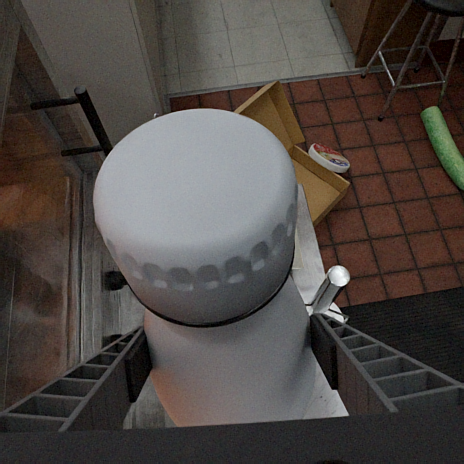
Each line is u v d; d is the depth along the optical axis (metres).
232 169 0.081
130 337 0.140
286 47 2.225
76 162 0.596
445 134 1.810
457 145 1.889
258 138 0.085
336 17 2.316
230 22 2.339
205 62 2.205
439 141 1.814
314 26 2.290
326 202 1.791
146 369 0.136
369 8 1.821
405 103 2.014
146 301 0.093
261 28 2.303
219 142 0.085
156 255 0.073
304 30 2.279
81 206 0.589
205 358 0.116
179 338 0.115
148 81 1.659
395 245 1.689
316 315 0.144
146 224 0.075
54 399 0.092
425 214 1.743
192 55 2.234
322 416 0.612
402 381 0.088
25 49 0.414
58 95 0.477
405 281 1.620
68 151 0.530
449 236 1.693
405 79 2.083
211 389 0.126
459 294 1.575
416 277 1.624
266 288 0.090
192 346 0.115
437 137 1.825
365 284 1.624
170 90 2.129
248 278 0.080
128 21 1.400
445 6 1.432
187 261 0.073
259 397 0.133
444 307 1.557
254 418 0.143
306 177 1.852
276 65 2.168
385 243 1.695
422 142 1.906
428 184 1.806
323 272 0.713
